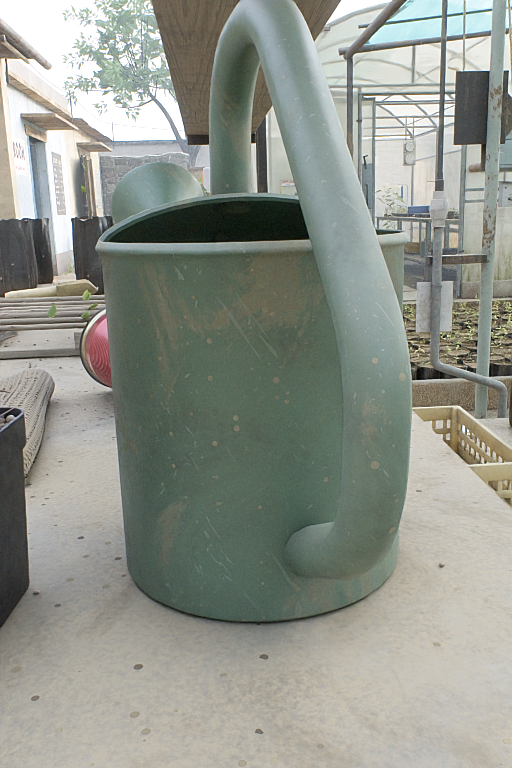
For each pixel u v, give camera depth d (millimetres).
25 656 301
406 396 218
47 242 1874
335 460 306
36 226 1841
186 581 319
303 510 305
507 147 6951
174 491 311
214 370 289
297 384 291
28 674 289
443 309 2125
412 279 9251
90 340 696
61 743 251
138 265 294
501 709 260
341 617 321
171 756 243
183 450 303
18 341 1037
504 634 305
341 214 230
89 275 1584
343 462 230
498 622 314
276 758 240
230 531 306
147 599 341
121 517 433
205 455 300
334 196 233
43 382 662
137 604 337
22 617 330
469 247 7221
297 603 315
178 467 306
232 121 355
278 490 300
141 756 243
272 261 277
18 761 243
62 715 265
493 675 279
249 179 372
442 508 433
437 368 2142
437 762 237
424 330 2136
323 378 294
